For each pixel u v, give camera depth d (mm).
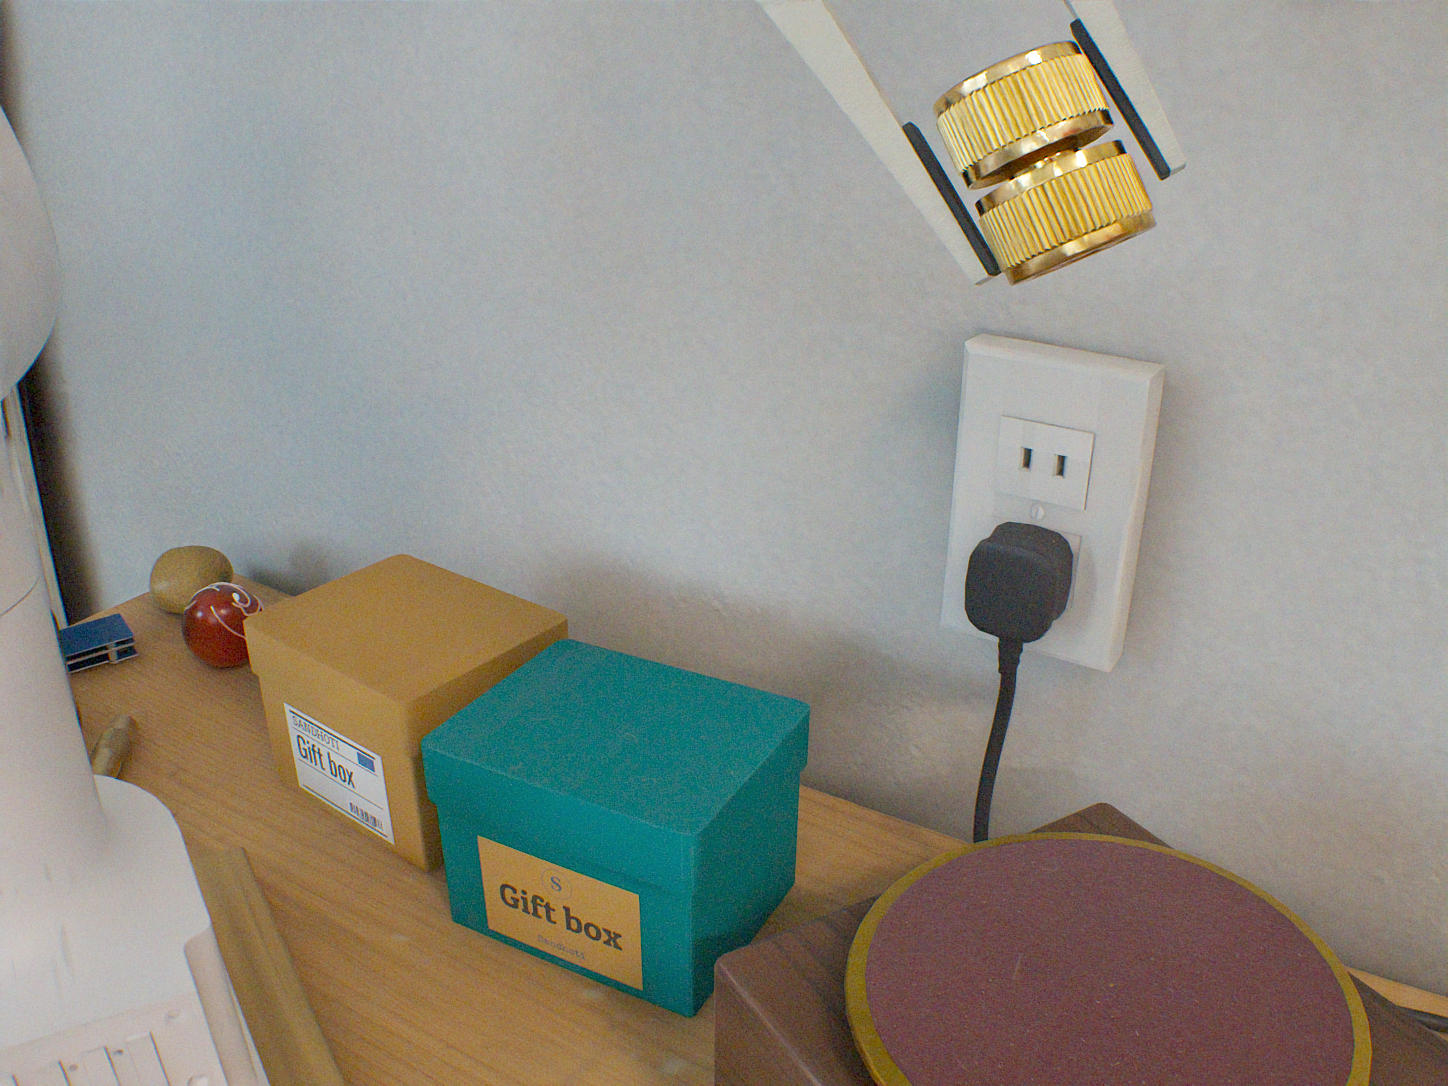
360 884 480
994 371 423
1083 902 320
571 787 402
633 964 420
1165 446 431
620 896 409
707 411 537
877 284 471
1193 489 431
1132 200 196
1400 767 421
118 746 542
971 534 451
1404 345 372
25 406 837
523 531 627
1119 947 303
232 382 725
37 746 302
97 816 335
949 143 207
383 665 476
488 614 519
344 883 480
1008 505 439
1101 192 194
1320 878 454
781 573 547
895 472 497
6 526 284
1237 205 386
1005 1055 270
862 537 517
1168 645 457
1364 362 381
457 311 598
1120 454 409
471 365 606
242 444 741
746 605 564
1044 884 328
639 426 561
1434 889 428
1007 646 439
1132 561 432
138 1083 300
